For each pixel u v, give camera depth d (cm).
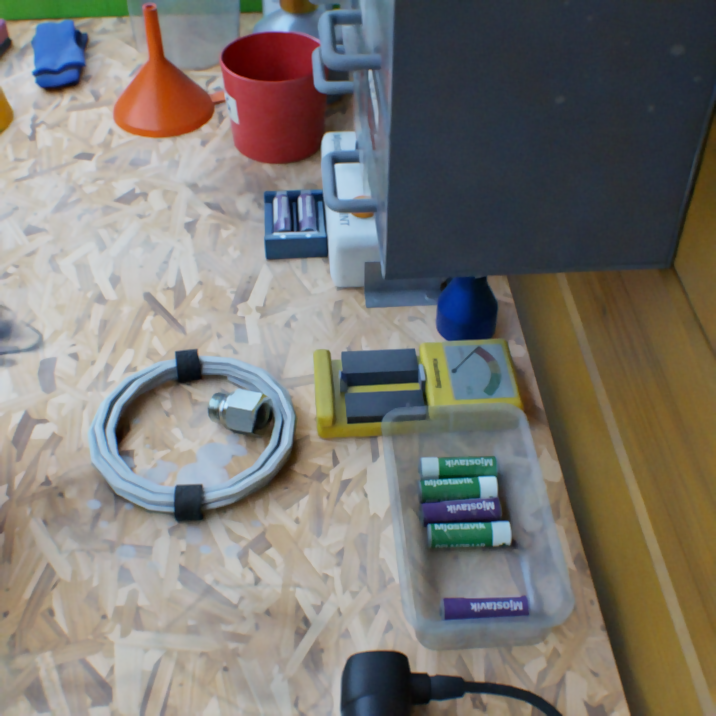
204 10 115.4
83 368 74.7
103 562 62.5
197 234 86.4
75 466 68.0
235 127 93.4
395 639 58.8
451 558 62.9
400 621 59.7
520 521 65.0
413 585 61.5
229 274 82.6
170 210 88.8
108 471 65.9
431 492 64.5
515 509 65.7
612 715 55.6
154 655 58.0
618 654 61.6
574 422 69.1
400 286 80.7
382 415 68.7
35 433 70.1
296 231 84.6
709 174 45.2
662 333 51.8
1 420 70.9
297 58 95.8
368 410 69.0
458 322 75.2
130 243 85.4
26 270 82.8
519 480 67.4
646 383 54.5
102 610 60.1
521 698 54.7
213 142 96.7
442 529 62.2
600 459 63.5
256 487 65.5
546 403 76.7
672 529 51.6
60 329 77.7
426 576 61.9
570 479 70.8
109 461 66.2
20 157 94.7
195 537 63.9
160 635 58.9
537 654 58.2
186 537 63.9
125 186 91.4
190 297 80.5
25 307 79.5
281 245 82.9
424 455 68.9
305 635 59.0
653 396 53.5
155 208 89.0
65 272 82.6
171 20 114.9
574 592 61.2
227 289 81.2
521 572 62.2
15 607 60.2
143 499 64.4
